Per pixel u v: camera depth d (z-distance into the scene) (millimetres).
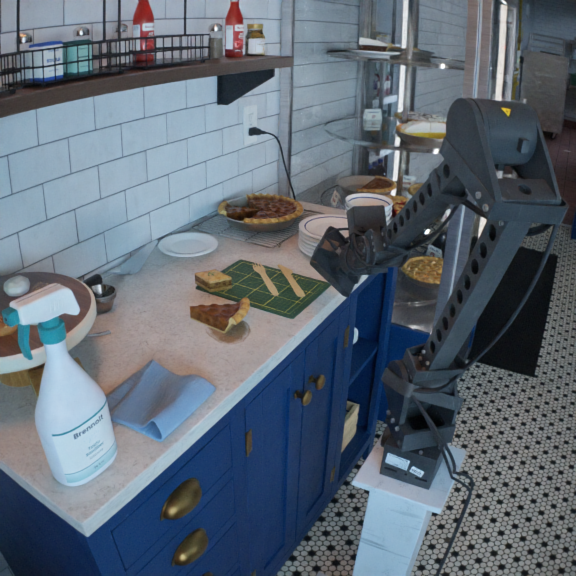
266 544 1233
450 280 1653
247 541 1102
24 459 667
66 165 1059
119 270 1234
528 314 2876
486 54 1358
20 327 545
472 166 525
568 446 1893
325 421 1383
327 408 1371
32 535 775
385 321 1652
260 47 1331
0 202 931
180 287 1166
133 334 988
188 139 1390
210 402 820
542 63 7674
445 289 1672
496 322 2799
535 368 2398
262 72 1363
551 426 2016
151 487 741
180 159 1382
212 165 1509
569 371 2370
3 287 882
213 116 1458
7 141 912
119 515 683
